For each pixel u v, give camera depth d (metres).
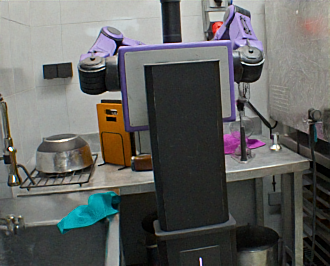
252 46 1.283
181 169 1.045
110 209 1.180
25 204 1.224
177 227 1.059
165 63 1.003
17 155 1.429
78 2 1.872
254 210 2.278
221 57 1.159
